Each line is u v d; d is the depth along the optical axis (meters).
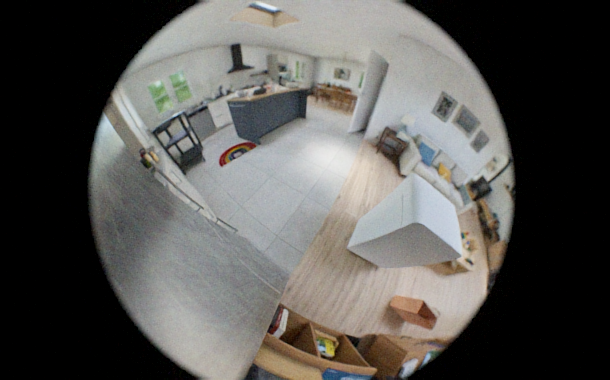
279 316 0.479
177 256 0.117
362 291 0.766
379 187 1.535
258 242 1.045
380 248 0.637
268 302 0.217
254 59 2.188
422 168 1.297
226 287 0.165
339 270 0.910
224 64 1.655
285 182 1.507
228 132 2.439
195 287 0.098
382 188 1.527
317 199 1.374
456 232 0.254
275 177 1.552
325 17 0.556
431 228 0.290
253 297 0.199
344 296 0.754
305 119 2.873
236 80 2.318
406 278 0.763
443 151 1.122
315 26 0.883
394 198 0.605
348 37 1.123
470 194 1.276
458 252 0.193
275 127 2.416
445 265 0.610
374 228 0.682
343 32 0.953
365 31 0.694
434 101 0.847
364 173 1.690
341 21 0.592
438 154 1.230
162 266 0.070
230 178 1.517
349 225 1.188
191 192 0.870
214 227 0.483
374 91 1.765
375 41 0.917
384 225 0.570
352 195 1.428
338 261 0.963
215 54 1.238
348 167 1.744
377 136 2.145
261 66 2.577
